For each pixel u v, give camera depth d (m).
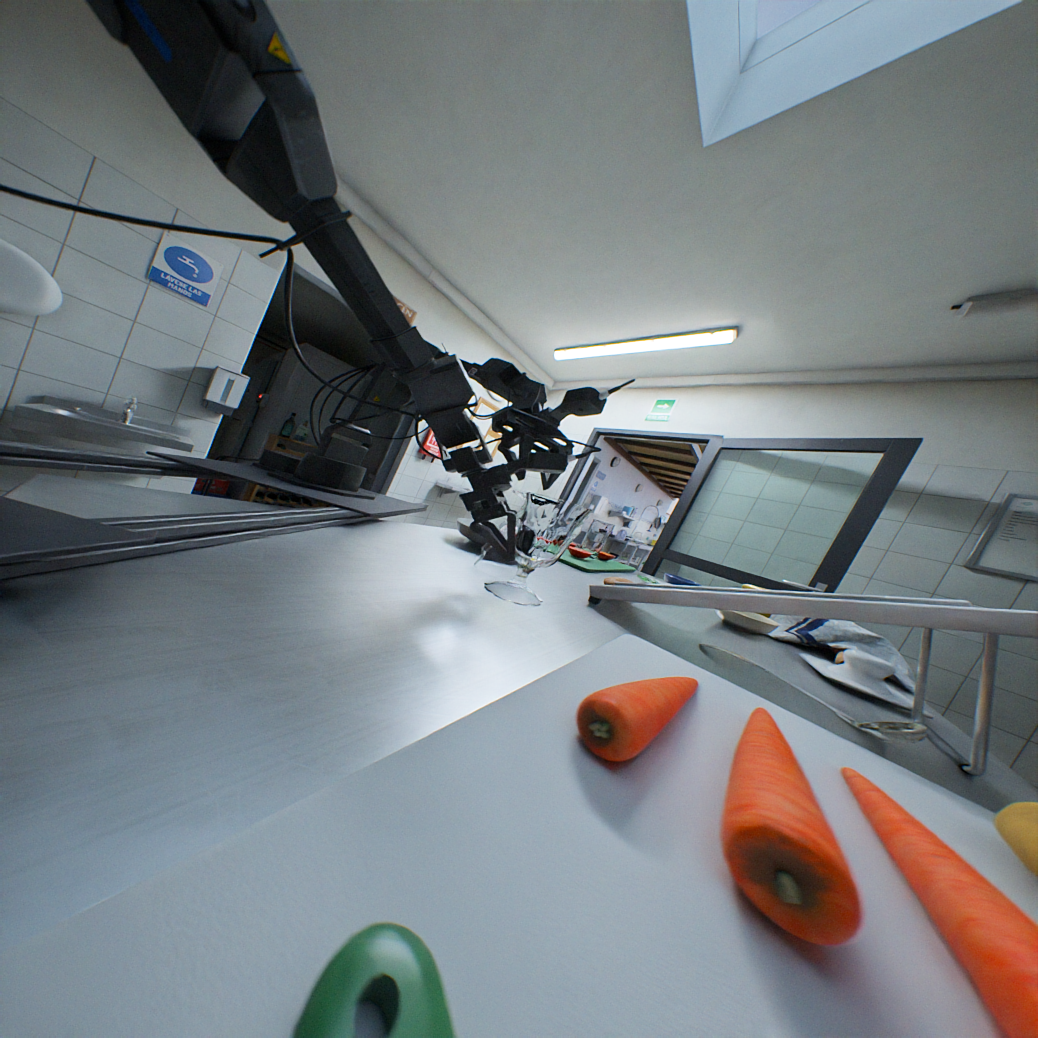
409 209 1.551
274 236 1.436
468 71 0.975
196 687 0.132
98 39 1.003
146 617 0.165
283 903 0.071
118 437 1.125
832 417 1.808
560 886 0.089
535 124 1.061
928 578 1.465
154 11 0.145
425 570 0.387
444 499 2.753
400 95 1.089
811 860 0.093
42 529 0.167
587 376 2.785
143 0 0.144
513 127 1.088
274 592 0.229
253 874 0.074
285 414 2.948
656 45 0.819
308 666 0.163
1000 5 0.647
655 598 0.410
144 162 1.141
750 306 1.548
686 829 0.119
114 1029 0.052
